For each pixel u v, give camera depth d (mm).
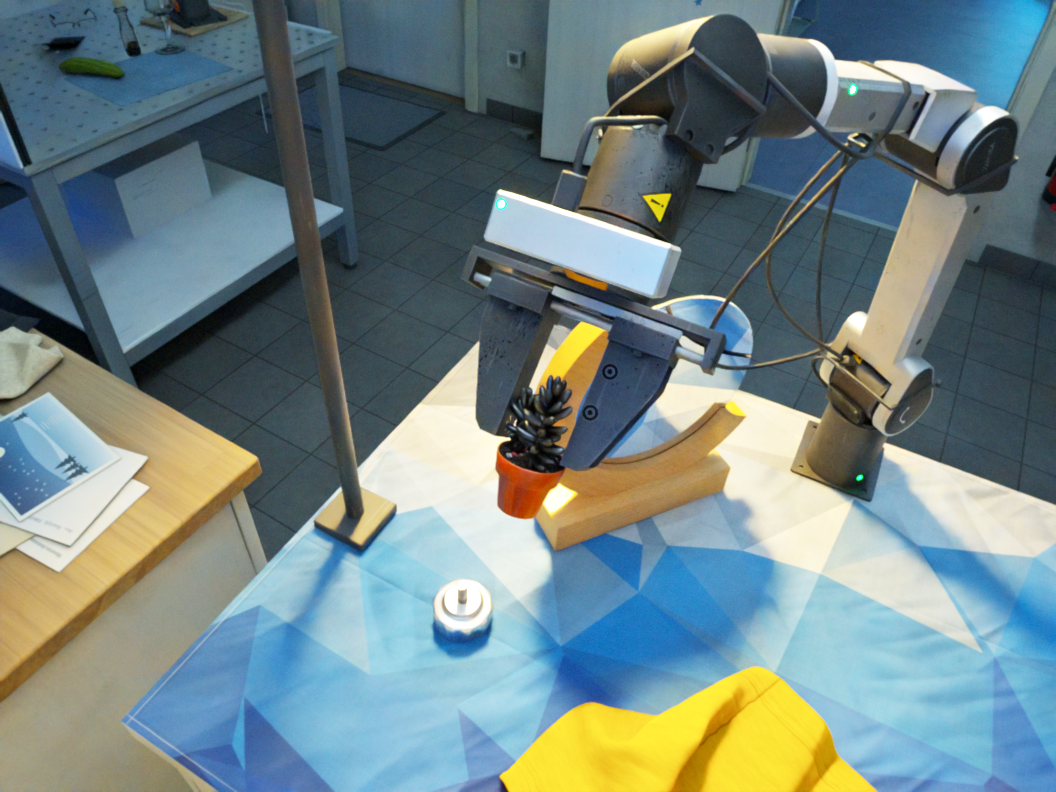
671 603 702
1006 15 5301
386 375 2144
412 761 587
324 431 1974
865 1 5322
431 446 836
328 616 677
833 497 805
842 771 588
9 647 599
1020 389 2215
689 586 716
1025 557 754
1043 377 2262
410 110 3494
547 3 3034
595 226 346
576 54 2841
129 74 1803
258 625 667
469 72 3405
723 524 773
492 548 740
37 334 891
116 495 717
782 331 2373
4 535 674
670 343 387
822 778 583
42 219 1546
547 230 355
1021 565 747
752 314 2432
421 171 3061
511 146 3265
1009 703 638
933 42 4692
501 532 754
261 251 2163
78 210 2262
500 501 418
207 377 2107
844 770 588
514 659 655
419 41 3557
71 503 701
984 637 685
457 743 599
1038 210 2529
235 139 3221
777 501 798
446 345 2253
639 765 548
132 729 593
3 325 890
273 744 591
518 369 415
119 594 662
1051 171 2343
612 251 345
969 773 593
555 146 3110
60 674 650
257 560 853
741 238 2779
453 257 2603
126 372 1859
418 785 574
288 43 446
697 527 769
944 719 626
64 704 667
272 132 3283
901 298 664
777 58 413
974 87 4120
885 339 698
